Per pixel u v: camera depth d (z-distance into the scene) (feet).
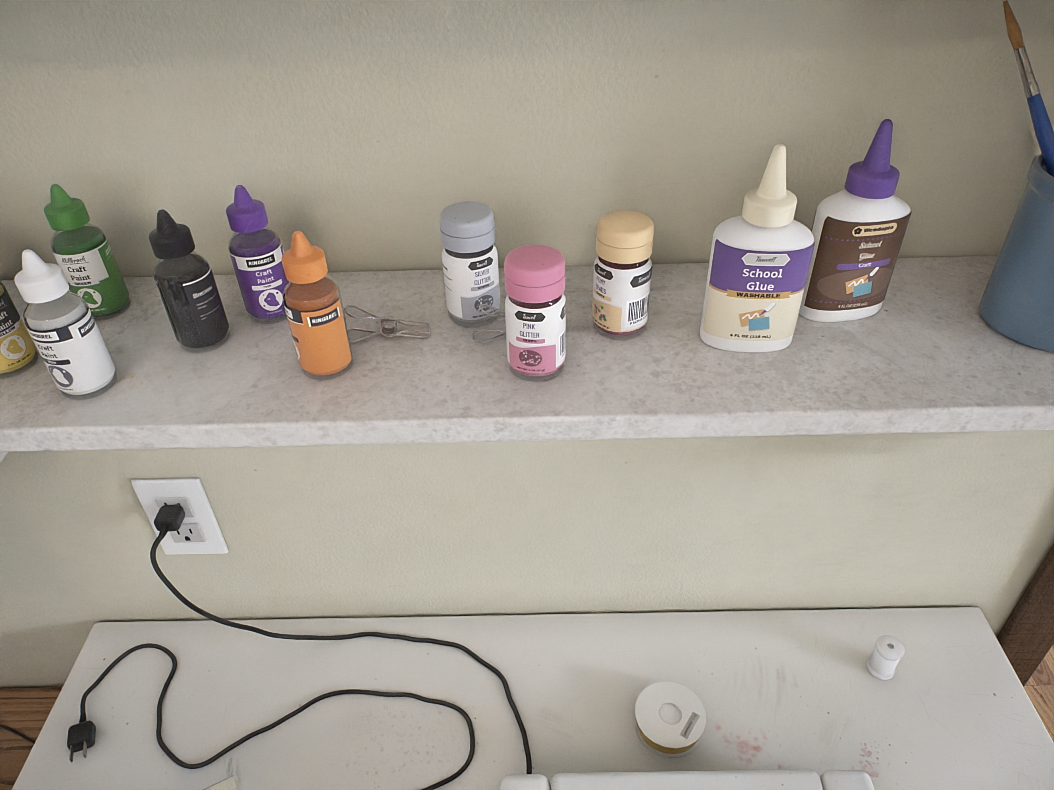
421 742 2.636
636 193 1.954
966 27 1.712
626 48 1.738
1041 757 2.540
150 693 2.805
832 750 2.576
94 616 3.059
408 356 1.763
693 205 1.974
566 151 1.886
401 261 2.074
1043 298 1.646
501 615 3.024
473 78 1.779
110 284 1.879
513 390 1.657
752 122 1.842
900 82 1.785
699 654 2.867
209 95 1.802
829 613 2.988
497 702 2.741
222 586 2.941
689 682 2.781
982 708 2.675
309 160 1.900
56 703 2.785
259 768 2.582
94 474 2.570
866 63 1.759
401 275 2.047
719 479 2.587
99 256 1.833
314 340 1.627
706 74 1.774
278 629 3.000
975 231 2.021
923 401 1.592
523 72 1.770
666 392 1.637
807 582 2.930
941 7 1.686
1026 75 1.576
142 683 2.837
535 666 2.847
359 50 1.740
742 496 2.638
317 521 2.715
